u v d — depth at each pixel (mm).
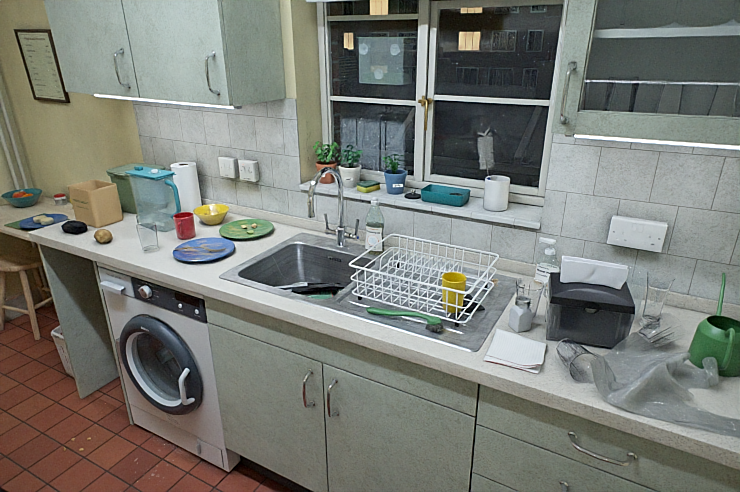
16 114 3059
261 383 1782
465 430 1394
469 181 1973
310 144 2163
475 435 1409
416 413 1464
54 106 2846
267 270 1956
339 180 1905
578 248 1664
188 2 1725
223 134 2278
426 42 1860
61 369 2783
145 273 1871
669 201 1489
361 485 1697
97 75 2085
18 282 3283
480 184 1955
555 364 1303
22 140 3126
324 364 1588
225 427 1992
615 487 1224
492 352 1341
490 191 1784
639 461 1171
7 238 3179
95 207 2204
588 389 1213
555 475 1298
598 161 1546
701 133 1136
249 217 2360
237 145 2258
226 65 1746
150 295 1925
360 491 1710
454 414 1395
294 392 1708
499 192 1773
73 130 2837
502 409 1310
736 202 1412
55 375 2736
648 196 1511
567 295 1338
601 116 1220
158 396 2123
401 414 1495
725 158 1390
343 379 1568
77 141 2854
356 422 1605
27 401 2548
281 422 1801
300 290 1786
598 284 1359
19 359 2874
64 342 2590
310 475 1820
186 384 1949
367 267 1936
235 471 2124
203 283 1737
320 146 2231
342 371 1558
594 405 1162
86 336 2506
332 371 1581
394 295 1615
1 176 3088
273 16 1900
